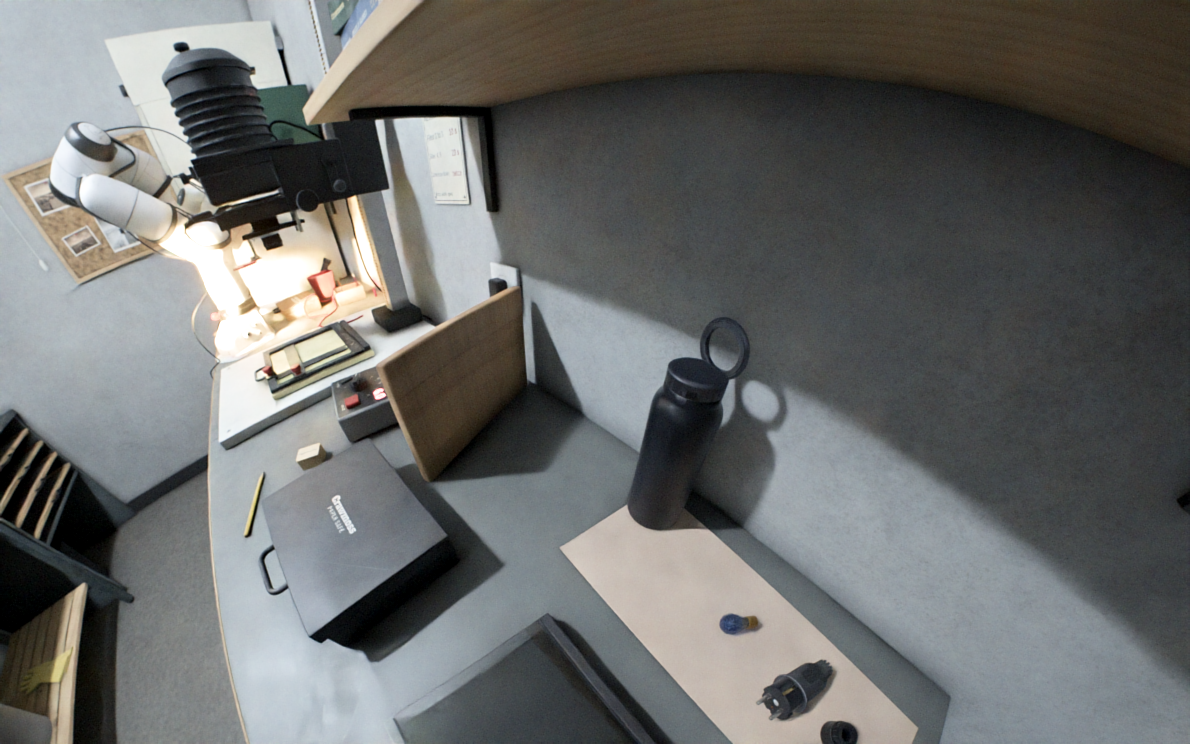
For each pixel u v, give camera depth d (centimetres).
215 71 25.1
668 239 30.4
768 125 18.0
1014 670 22.1
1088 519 14.2
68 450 105.1
